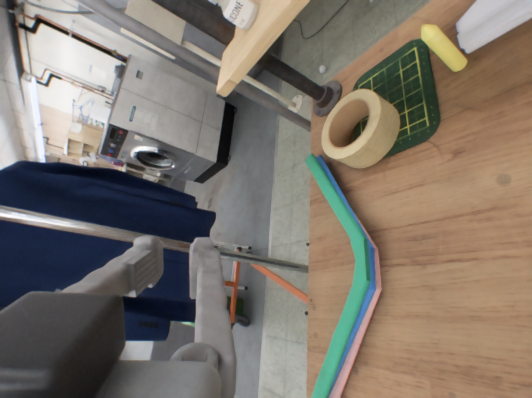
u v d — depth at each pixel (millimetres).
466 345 280
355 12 2054
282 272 1961
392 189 395
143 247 209
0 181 853
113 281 173
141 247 209
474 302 283
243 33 403
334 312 421
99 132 5271
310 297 469
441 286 312
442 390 286
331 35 2233
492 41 336
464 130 335
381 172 418
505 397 247
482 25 322
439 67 384
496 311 268
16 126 4356
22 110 4399
